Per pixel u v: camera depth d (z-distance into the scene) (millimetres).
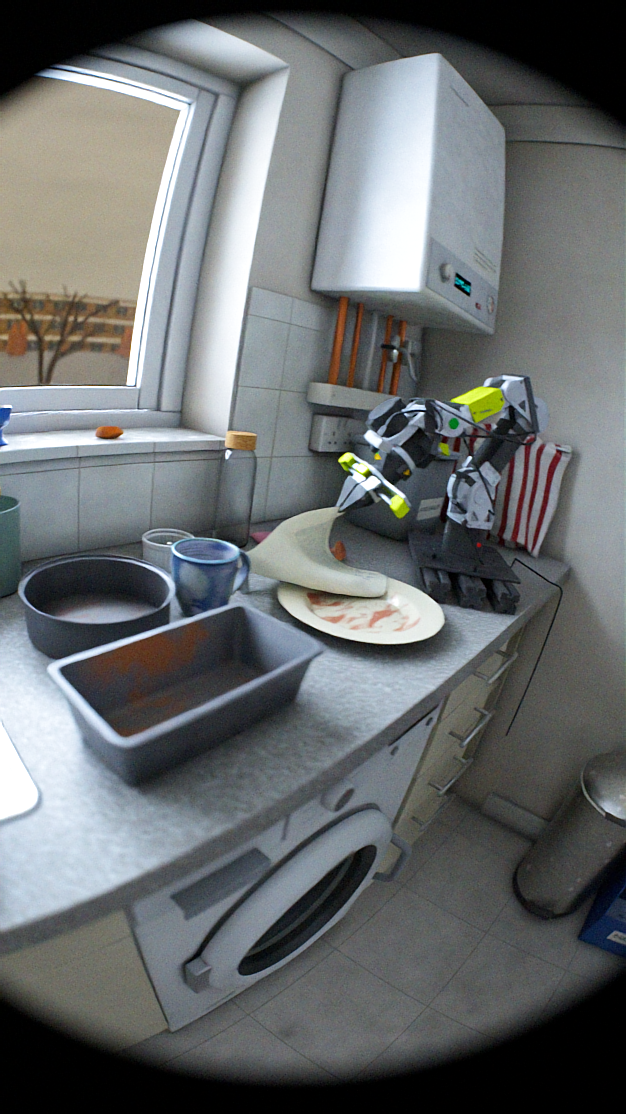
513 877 1116
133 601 664
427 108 661
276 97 713
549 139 864
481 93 822
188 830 322
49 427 848
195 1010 602
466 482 853
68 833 290
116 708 438
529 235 1038
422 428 813
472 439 1234
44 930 216
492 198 898
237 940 474
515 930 924
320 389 1058
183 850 303
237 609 551
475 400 797
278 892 508
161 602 643
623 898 922
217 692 500
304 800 407
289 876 523
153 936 395
